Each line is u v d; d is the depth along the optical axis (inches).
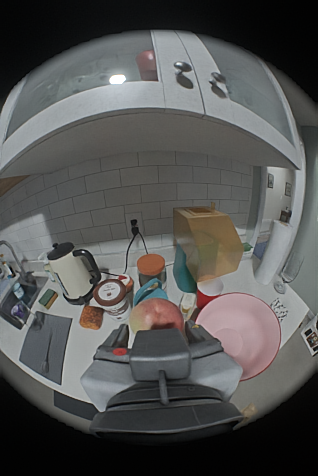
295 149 5.49
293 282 34.82
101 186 16.69
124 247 22.02
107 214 18.85
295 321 6.07
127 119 5.55
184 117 5.55
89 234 19.77
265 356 3.87
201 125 6.51
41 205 15.33
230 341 8.54
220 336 9.53
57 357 5.82
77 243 20.06
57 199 15.81
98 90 2.92
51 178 13.90
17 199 12.86
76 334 9.95
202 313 9.99
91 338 9.97
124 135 8.43
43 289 15.80
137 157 15.66
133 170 16.49
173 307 5.85
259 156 10.51
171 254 23.25
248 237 26.83
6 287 12.20
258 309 8.84
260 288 14.31
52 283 17.75
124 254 21.64
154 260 13.86
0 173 3.14
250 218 24.22
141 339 2.17
